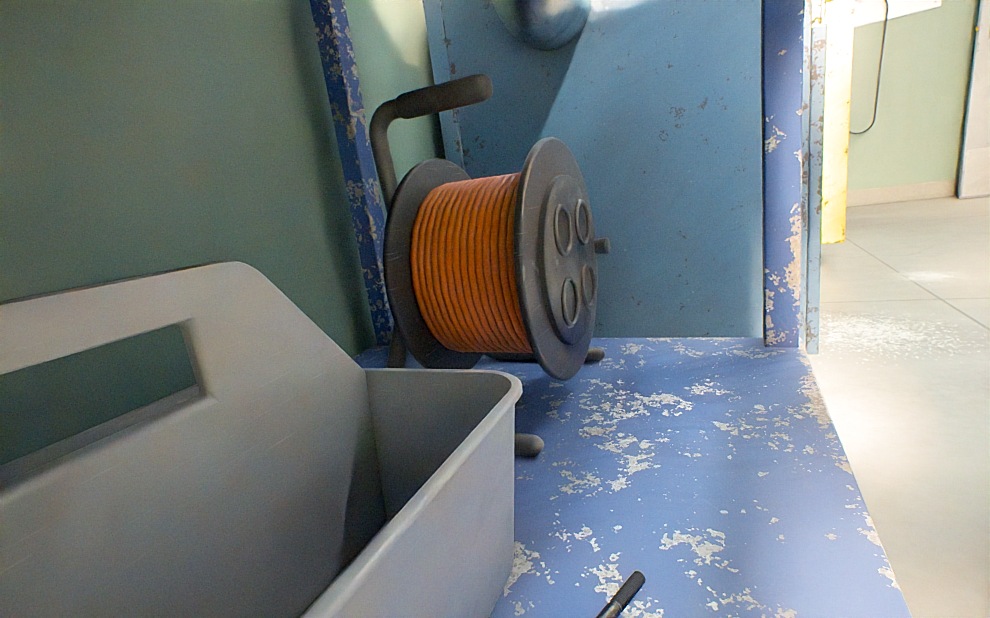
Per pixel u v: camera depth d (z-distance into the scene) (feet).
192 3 2.016
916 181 11.648
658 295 3.130
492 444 0.841
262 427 0.877
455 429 1.079
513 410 0.933
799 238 1.861
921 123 11.336
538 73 3.051
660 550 1.006
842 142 5.515
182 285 0.751
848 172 12.116
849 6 5.186
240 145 2.201
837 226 5.749
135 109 1.816
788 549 0.962
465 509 0.757
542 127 3.133
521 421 1.665
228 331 0.821
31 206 1.547
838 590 0.859
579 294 1.676
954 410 2.599
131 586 0.676
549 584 0.958
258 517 0.864
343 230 2.784
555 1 2.546
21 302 0.579
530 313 1.348
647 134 2.898
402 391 1.116
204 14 2.060
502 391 1.000
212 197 2.079
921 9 10.799
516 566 1.017
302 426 0.963
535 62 3.040
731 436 1.391
